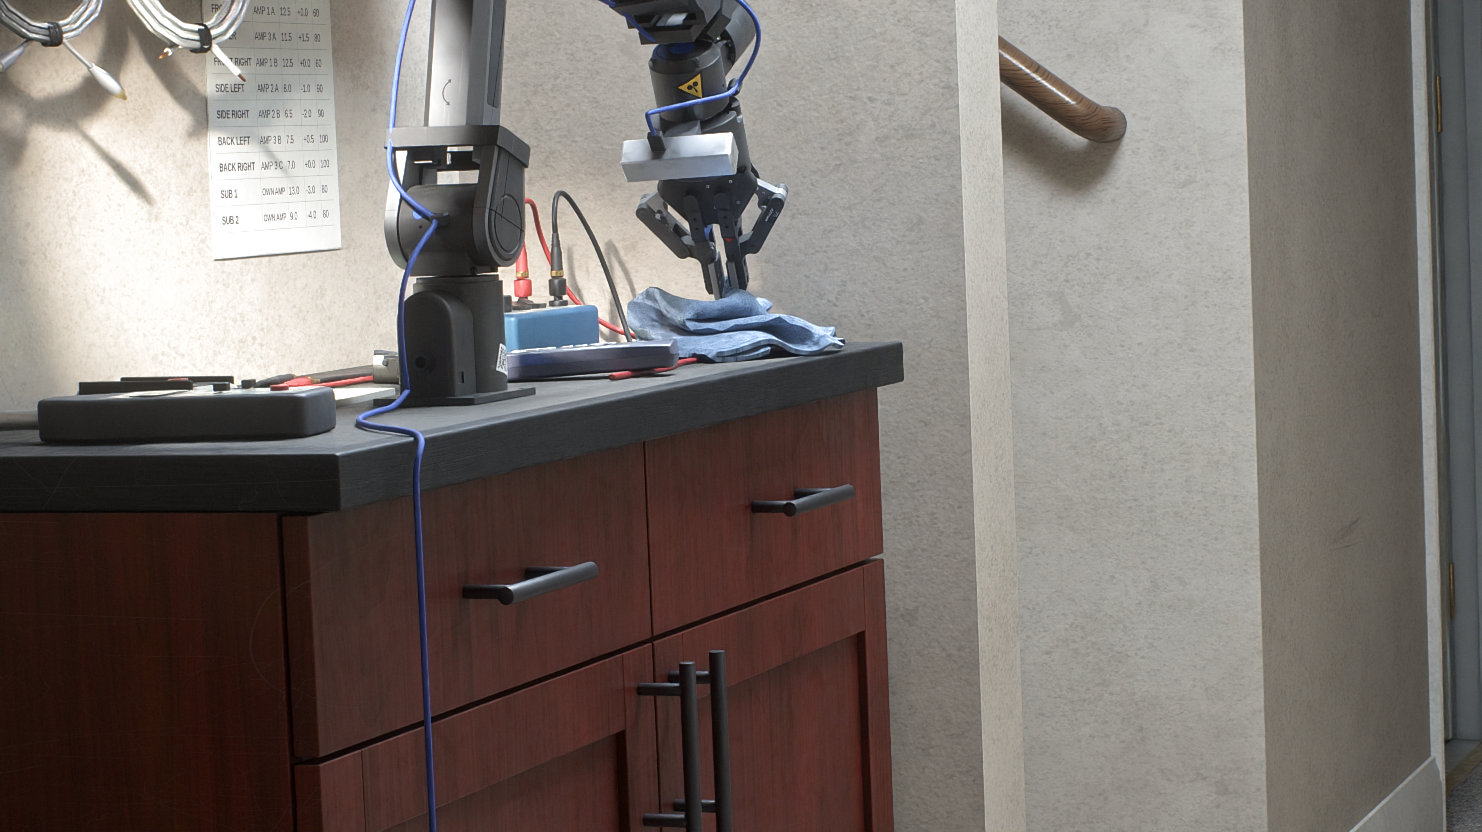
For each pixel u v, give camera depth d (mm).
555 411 2412
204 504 2155
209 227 2847
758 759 2841
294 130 2976
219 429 2253
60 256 2643
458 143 2522
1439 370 5842
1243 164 4079
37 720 2211
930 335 3116
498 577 2380
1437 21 5845
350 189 3071
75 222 2662
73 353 2658
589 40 3210
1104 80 4130
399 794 2243
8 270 2578
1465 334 5867
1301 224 4333
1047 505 4199
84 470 2184
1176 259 4117
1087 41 4133
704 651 2717
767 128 3155
